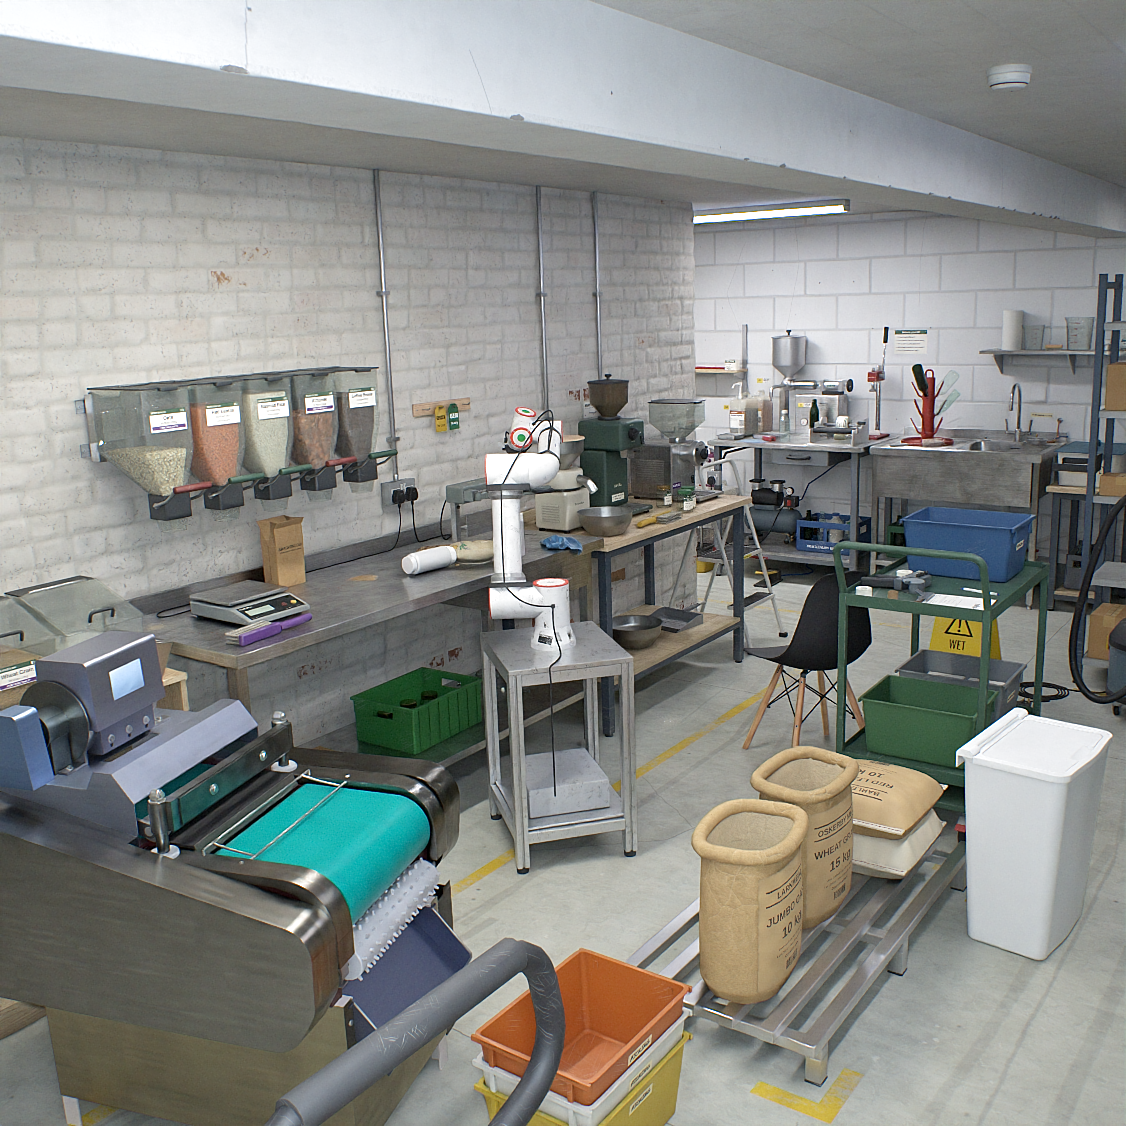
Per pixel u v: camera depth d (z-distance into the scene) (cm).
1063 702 504.5
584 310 538.2
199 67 136.1
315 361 408.1
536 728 496.8
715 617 572.1
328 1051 228.6
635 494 564.7
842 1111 254.5
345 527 428.5
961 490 661.2
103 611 313.4
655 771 446.7
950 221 691.7
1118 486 502.8
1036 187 440.8
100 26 124.5
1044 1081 261.0
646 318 583.5
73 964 227.5
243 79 144.3
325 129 323.6
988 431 702.0
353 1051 86.2
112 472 347.1
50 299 324.6
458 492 439.2
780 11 207.4
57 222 323.8
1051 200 461.3
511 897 354.4
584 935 331.4
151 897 217.0
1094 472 505.7
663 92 218.2
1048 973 303.3
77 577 334.9
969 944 318.8
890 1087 261.7
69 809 235.0
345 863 230.0
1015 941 311.5
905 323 720.6
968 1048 274.2
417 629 466.5
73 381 332.9
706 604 690.2
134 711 253.1
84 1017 247.6
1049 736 318.8
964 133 364.5
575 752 402.5
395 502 439.6
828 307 747.9
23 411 321.4
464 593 388.0
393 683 429.9
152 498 329.6
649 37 212.4
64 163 324.1
